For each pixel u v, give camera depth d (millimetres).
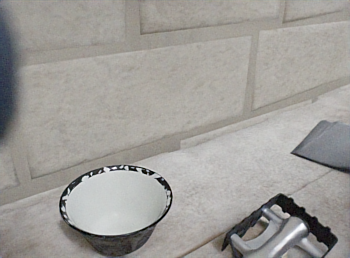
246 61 526
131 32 393
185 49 447
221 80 508
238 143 515
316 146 495
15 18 315
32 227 350
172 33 428
